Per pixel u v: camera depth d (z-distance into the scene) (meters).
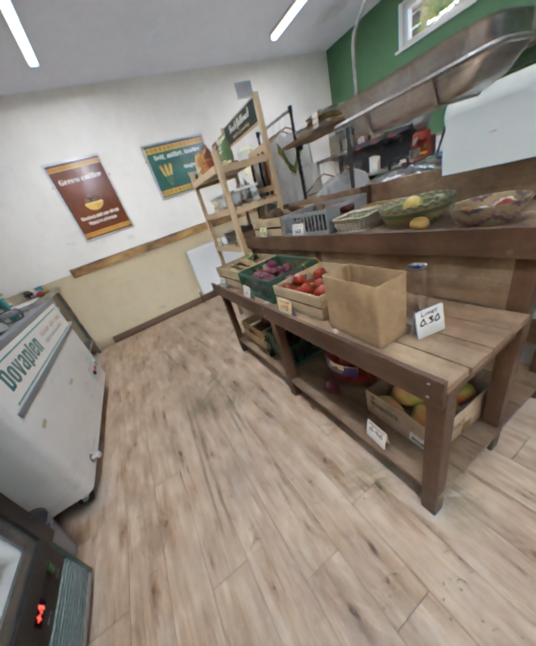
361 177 1.717
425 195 0.960
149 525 1.036
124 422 1.676
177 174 2.851
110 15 1.699
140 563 0.926
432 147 2.489
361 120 0.569
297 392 1.408
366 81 3.009
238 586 0.789
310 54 3.160
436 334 0.662
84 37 1.801
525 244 0.563
